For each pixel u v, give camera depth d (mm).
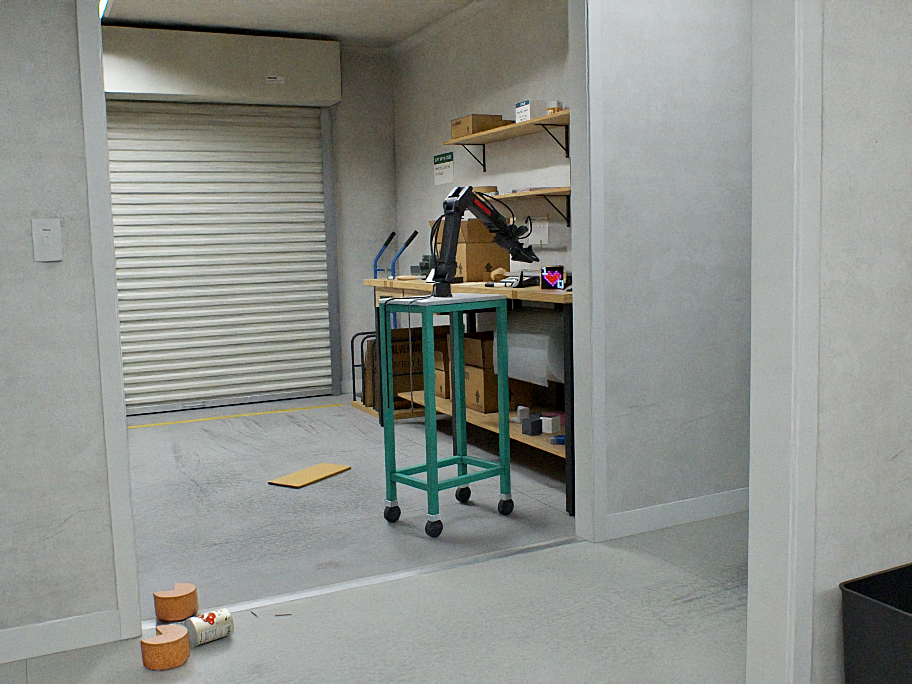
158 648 2341
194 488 4154
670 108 3257
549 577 2941
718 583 2844
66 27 2357
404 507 3769
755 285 1771
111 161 5816
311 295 6487
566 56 4599
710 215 3382
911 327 1850
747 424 3559
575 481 3332
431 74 6062
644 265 3265
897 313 1827
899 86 1774
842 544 1813
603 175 3152
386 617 2661
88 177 2401
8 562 2406
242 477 4331
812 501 1743
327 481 4217
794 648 1758
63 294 2411
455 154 5825
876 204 1772
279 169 6299
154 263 5980
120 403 2488
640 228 3243
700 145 3333
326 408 6102
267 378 6391
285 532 3480
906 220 1816
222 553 3258
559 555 3144
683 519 3437
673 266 3325
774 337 1736
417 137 6345
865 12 1714
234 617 2688
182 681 2293
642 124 3208
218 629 2506
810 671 1785
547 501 3797
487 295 3517
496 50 5244
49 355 2409
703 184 3355
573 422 3533
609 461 3271
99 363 2457
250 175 6227
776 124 1691
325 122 6388
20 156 2335
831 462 1777
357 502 3861
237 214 6210
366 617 2665
